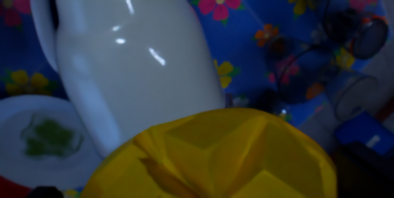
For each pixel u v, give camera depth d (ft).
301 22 1.511
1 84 1.090
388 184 0.171
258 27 1.426
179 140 0.244
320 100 1.846
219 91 0.990
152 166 0.243
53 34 1.038
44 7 0.971
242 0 1.336
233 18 1.357
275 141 0.257
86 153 1.360
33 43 1.081
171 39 0.785
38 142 1.236
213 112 0.303
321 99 1.846
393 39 6.040
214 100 0.935
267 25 1.441
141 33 0.743
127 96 0.733
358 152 0.226
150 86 0.748
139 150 0.264
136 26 0.746
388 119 6.815
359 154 0.222
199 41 0.888
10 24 1.019
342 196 0.239
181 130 0.264
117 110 0.743
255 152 0.254
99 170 0.250
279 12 1.435
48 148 1.268
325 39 1.627
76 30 0.738
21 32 1.047
